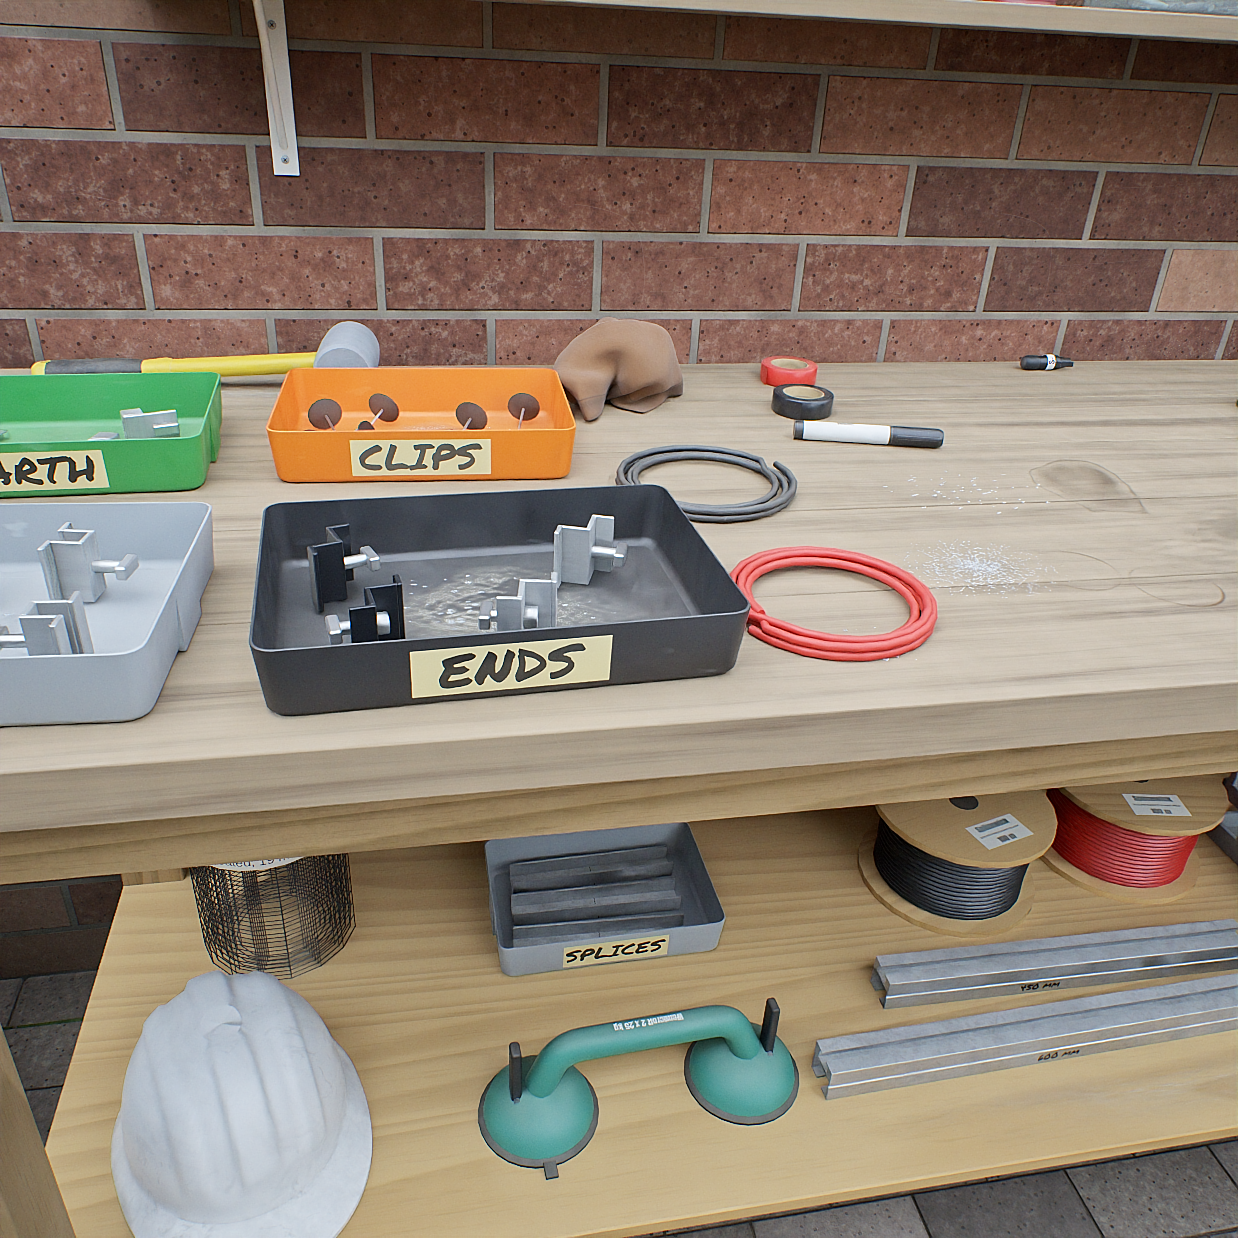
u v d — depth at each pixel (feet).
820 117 3.650
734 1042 3.363
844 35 3.536
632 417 3.295
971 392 3.705
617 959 3.886
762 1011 3.750
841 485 2.874
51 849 1.948
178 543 2.248
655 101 3.526
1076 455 3.179
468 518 2.352
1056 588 2.386
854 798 2.272
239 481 2.701
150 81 3.228
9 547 2.202
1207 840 4.687
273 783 1.755
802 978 3.891
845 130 3.688
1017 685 2.014
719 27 3.452
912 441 3.144
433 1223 3.036
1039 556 2.534
